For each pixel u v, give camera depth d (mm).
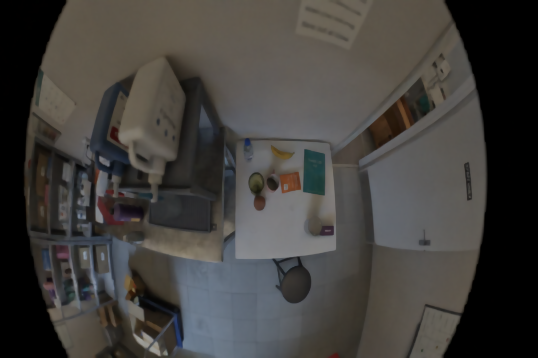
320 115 681
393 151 1013
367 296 1349
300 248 817
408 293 657
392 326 718
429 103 1052
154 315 1071
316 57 383
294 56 394
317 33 303
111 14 121
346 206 1587
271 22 297
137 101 255
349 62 363
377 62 313
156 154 349
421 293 464
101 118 255
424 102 1175
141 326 1046
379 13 167
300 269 1059
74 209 812
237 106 643
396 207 961
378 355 716
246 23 300
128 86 391
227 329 1327
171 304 1355
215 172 732
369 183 1426
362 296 1357
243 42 356
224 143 764
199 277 1442
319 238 826
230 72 461
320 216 850
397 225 930
